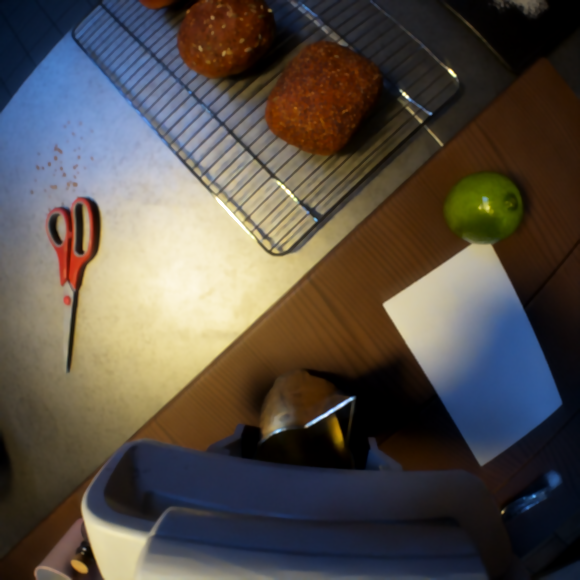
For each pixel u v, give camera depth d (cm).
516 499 25.9
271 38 27.5
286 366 24.9
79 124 31.1
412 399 25.3
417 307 24.8
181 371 32.8
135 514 9.9
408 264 24.8
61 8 110.4
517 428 25.5
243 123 31.8
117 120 31.3
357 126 27.0
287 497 13.0
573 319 25.5
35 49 111.0
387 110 32.1
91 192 31.6
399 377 25.2
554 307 25.4
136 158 31.6
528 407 25.5
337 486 14.1
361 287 24.8
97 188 31.6
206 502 11.8
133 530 8.5
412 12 31.6
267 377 24.9
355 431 25.3
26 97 30.6
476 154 24.6
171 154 31.7
